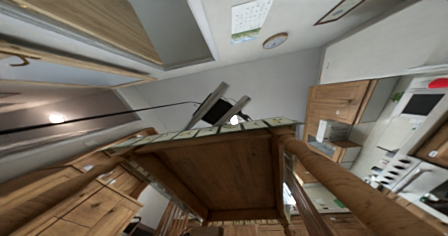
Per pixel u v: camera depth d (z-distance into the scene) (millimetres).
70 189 235
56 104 2123
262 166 532
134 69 1191
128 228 1083
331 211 1194
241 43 1022
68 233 695
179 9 1360
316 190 1833
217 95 369
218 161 517
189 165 539
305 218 614
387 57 642
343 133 1468
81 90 1636
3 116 2303
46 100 1864
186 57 1645
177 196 567
